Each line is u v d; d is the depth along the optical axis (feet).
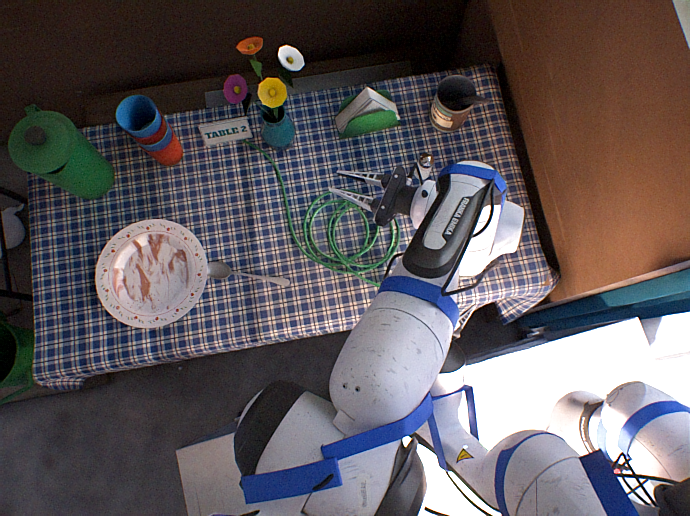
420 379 1.716
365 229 3.757
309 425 1.699
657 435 2.384
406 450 1.734
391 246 3.711
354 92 3.972
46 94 5.109
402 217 3.780
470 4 4.844
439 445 2.453
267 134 3.632
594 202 3.288
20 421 5.806
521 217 2.611
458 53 5.433
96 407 5.849
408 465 1.660
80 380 4.074
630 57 2.699
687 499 1.601
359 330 1.819
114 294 3.566
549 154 3.784
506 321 4.169
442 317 1.892
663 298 3.529
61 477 5.687
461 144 3.910
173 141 3.594
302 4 4.520
